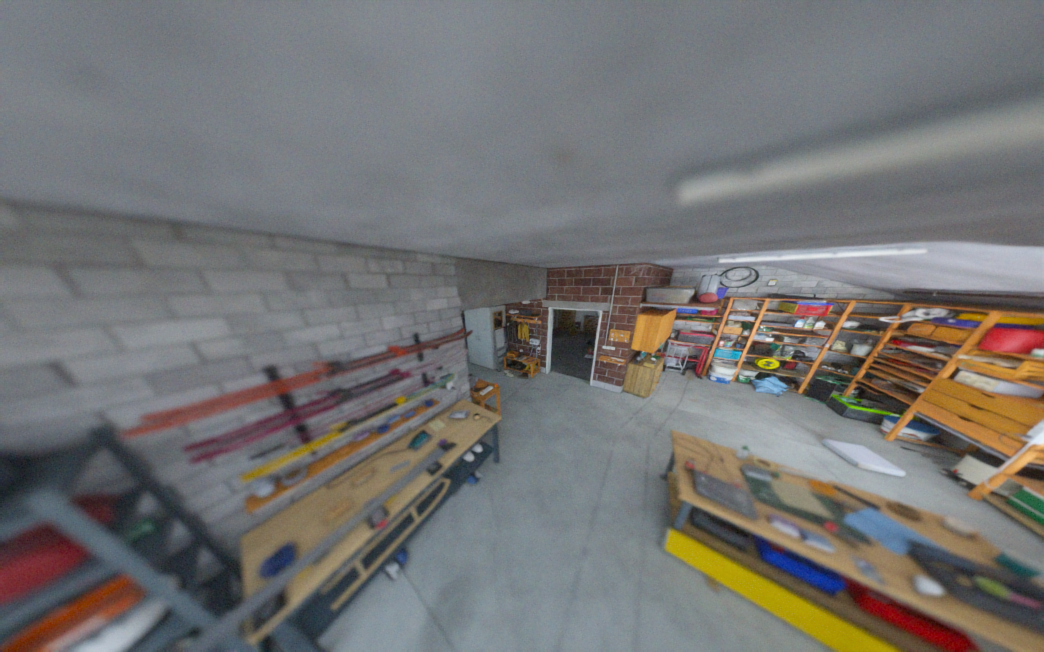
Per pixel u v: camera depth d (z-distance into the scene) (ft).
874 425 9.135
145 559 2.538
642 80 0.869
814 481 4.643
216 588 3.391
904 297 9.934
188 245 2.777
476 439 5.897
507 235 3.699
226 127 1.100
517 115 1.043
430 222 2.856
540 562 4.797
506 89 0.902
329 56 0.764
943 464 7.190
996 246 4.441
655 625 3.901
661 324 10.177
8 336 2.074
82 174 1.541
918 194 2.091
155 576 2.221
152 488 2.831
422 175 1.612
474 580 4.519
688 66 0.814
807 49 0.759
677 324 15.419
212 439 3.095
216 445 3.283
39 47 0.724
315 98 0.935
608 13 0.650
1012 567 3.219
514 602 4.202
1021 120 0.956
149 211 2.314
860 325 9.915
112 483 2.646
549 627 3.893
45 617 2.065
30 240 2.076
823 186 1.885
